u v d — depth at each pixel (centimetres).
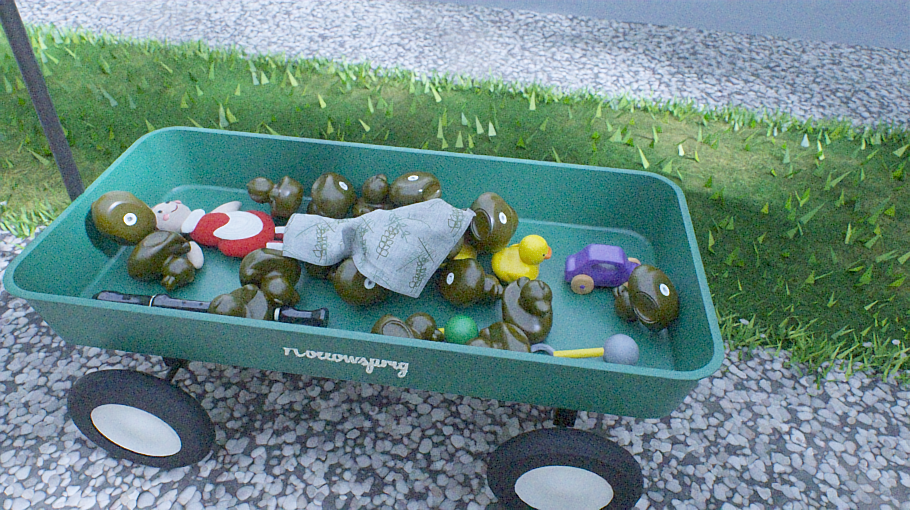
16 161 150.6
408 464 92.3
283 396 100.9
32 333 109.5
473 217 89.5
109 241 94.0
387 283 81.6
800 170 155.0
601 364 68.3
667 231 95.1
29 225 131.7
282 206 97.1
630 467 74.8
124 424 83.5
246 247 93.5
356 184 105.7
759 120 177.0
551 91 184.0
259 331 73.1
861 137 172.2
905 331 116.1
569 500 81.4
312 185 106.9
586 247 91.5
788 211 144.4
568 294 91.8
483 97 183.8
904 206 147.3
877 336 111.9
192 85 184.1
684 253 86.1
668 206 96.4
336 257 86.3
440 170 102.1
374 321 86.5
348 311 87.8
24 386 100.7
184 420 80.5
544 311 79.1
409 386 77.5
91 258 90.4
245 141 103.9
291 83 187.1
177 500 87.1
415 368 74.3
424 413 99.2
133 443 87.0
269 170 106.4
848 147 167.8
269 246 95.1
